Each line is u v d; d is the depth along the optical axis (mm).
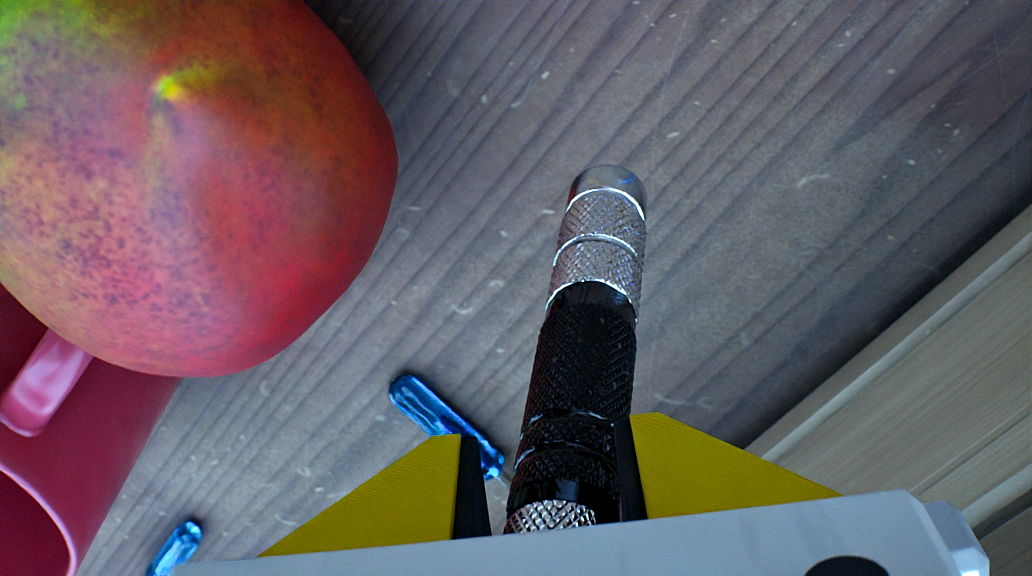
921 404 320
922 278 368
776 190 360
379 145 320
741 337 400
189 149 277
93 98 264
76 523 384
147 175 276
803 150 349
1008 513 272
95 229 280
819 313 386
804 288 381
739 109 345
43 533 430
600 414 173
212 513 534
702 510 136
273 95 288
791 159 352
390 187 329
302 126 294
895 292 374
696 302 394
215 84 276
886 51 323
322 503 510
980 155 336
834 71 331
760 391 413
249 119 282
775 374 407
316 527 142
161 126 273
